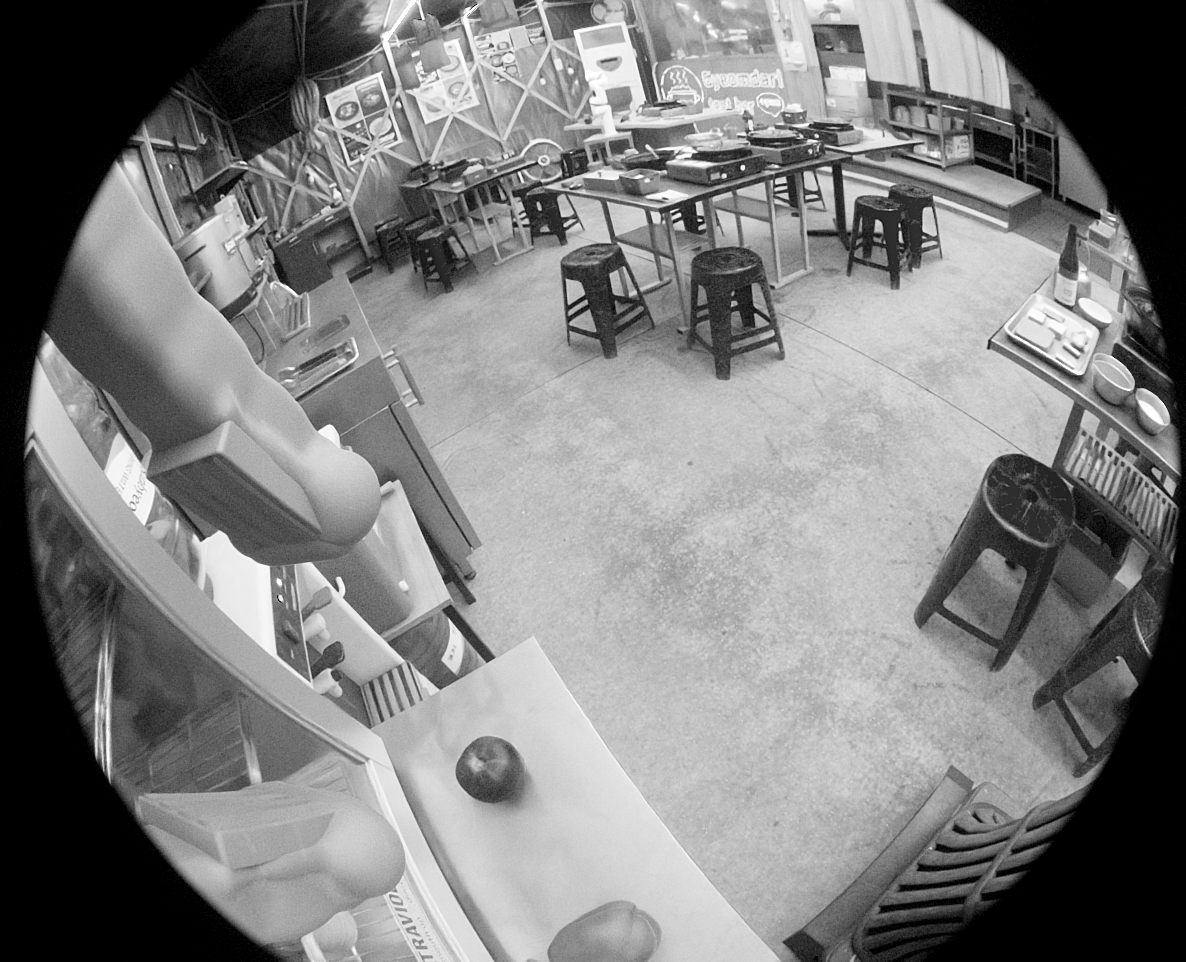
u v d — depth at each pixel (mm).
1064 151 2897
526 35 4612
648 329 2653
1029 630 1088
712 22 5347
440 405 2598
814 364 2158
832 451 1784
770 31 5763
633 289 3033
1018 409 1673
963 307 2256
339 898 53
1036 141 3544
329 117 4304
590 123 4688
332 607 793
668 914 316
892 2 2319
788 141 2062
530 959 272
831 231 3100
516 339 2904
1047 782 757
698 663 1364
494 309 3296
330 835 57
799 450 1826
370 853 58
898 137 2385
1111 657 646
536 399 2421
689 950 285
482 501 2018
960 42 2103
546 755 452
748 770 1114
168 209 1351
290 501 74
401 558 1138
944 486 1540
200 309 55
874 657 1226
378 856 59
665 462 1941
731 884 906
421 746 478
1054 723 862
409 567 1113
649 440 2045
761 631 1383
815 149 2110
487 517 1950
